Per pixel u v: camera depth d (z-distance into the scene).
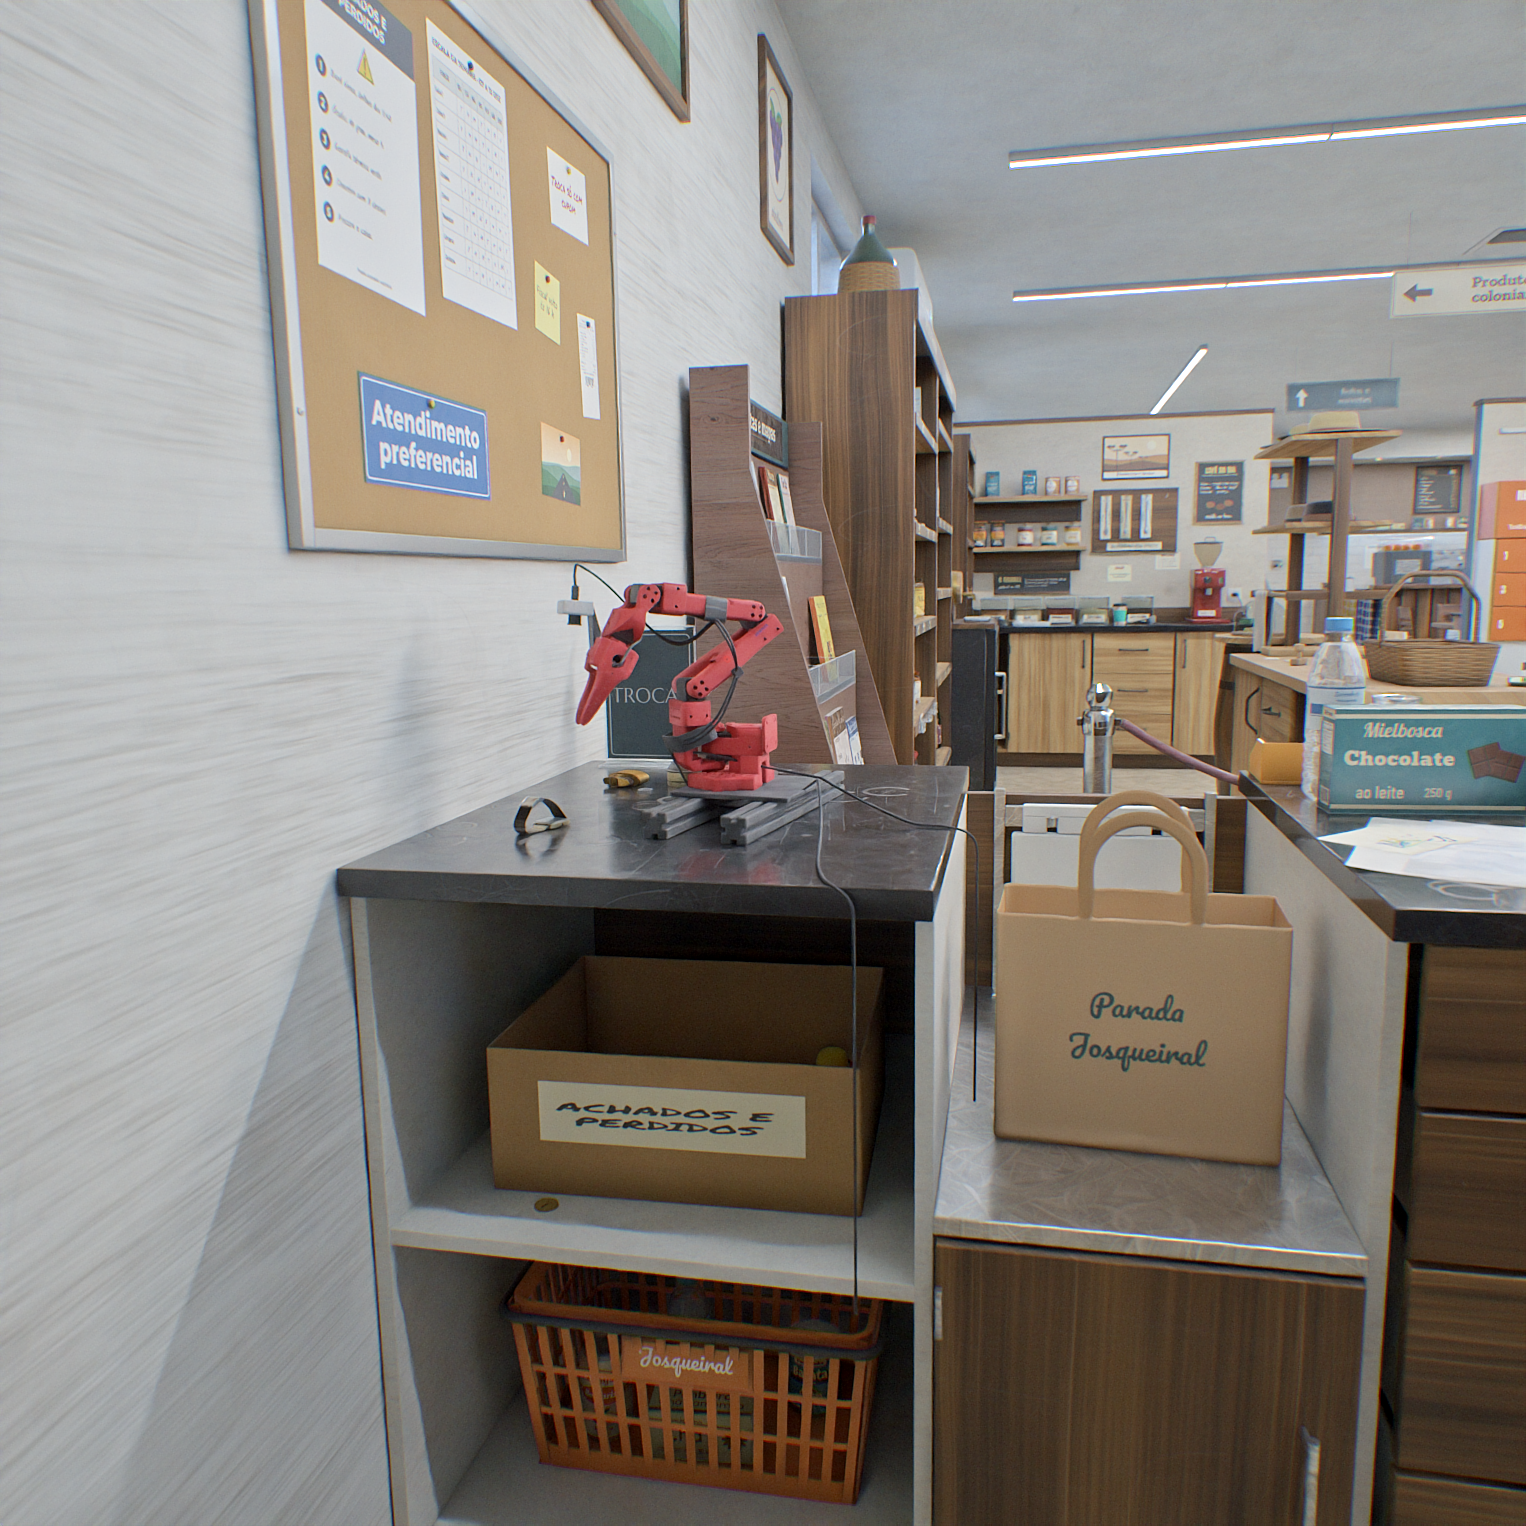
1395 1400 1.070
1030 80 3.748
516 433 1.591
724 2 2.683
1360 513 13.874
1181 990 1.213
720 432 2.370
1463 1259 1.026
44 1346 0.853
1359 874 1.104
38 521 0.836
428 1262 1.367
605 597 1.978
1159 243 5.609
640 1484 1.445
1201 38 3.475
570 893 1.149
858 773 1.734
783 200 3.323
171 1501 0.985
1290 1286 1.061
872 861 1.188
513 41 1.592
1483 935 0.981
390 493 1.277
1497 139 4.331
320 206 1.141
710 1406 1.409
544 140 1.667
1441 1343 1.040
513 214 1.571
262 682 1.086
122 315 0.911
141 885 0.940
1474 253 5.812
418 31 1.319
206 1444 1.027
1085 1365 1.113
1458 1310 1.033
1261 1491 1.095
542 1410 1.461
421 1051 1.343
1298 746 1.572
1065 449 7.822
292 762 1.133
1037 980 1.250
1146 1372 1.102
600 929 1.885
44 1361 0.853
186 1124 0.996
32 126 0.826
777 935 1.824
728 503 2.389
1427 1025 1.005
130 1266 0.935
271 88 1.057
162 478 0.956
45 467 0.841
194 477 0.993
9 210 0.808
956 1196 1.167
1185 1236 1.089
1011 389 9.859
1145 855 1.647
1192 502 7.707
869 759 3.301
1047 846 1.673
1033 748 7.572
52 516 0.848
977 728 5.315
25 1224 0.835
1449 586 11.577
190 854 0.995
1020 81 3.754
